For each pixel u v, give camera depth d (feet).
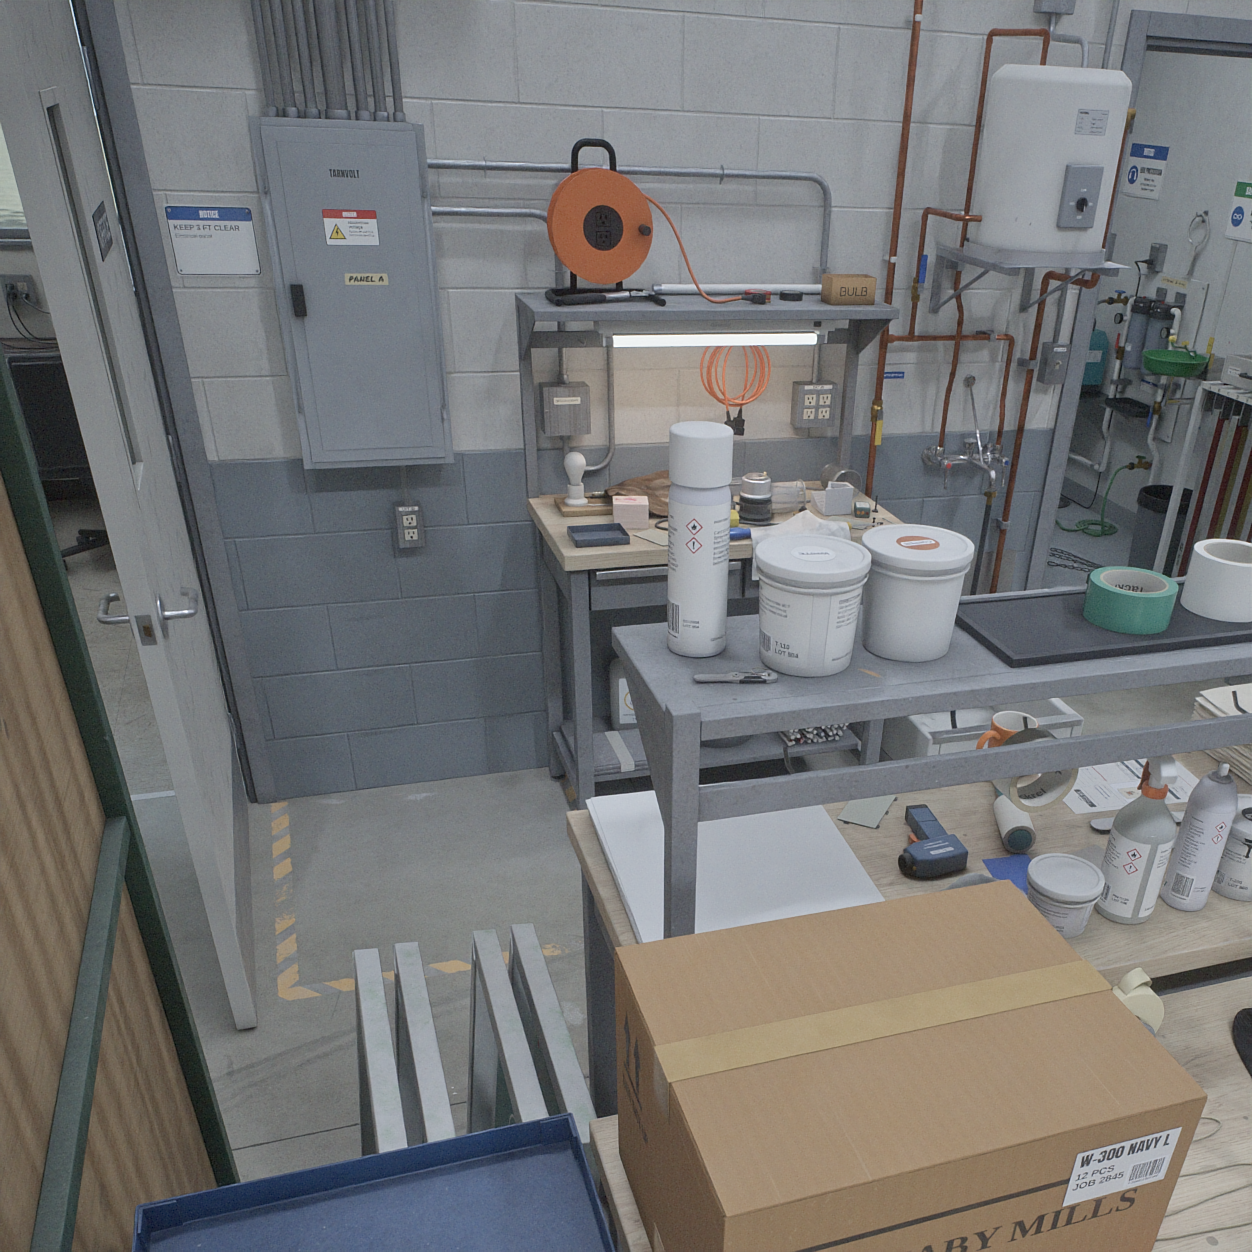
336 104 8.701
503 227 9.696
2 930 3.619
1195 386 18.458
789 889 5.602
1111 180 9.934
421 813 11.668
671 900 4.320
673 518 4.108
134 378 8.102
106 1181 4.351
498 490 10.831
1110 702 14.621
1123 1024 3.731
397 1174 4.373
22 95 5.638
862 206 10.561
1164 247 18.555
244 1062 8.684
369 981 5.988
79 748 5.018
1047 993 3.836
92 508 18.724
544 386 10.316
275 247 8.970
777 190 10.250
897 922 4.125
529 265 9.913
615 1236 4.787
